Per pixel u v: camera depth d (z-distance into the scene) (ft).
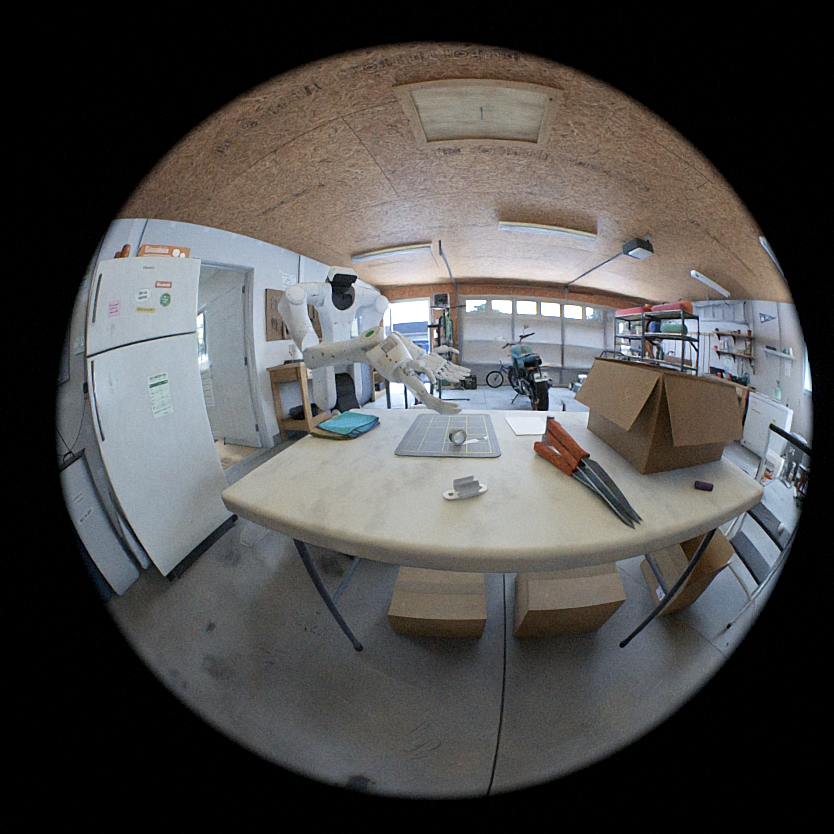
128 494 1.232
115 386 1.069
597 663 1.253
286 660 1.444
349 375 3.580
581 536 0.778
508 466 1.398
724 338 5.988
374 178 3.914
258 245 5.520
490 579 2.961
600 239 6.189
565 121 1.248
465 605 2.082
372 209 5.591
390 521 0.975
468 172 3.832
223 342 6.581
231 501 1.027
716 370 6.841
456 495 1.124
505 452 1.583
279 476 1.306
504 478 1.273
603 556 0.711
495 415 2.400
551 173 3.245
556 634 1.853
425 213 6.208
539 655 1.652
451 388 16.160
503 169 3.526
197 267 2.200
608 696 0.723
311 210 4.809
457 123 1.990
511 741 0.592
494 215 6.188
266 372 7.396
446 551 0.817
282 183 3.012
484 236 8.090
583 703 0.794
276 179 2.752
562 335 16.036
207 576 2.207
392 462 1.510
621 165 1.834
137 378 1.520
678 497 0.804
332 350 2.361
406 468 1.432
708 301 6.028
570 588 1.884
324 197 4.310
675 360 7.204
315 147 2.149
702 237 2.311
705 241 2.361
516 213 5.837
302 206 4.427
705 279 4.507
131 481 1.346
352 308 3.175
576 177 3.071
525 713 0.929
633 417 1.061
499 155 2.971
